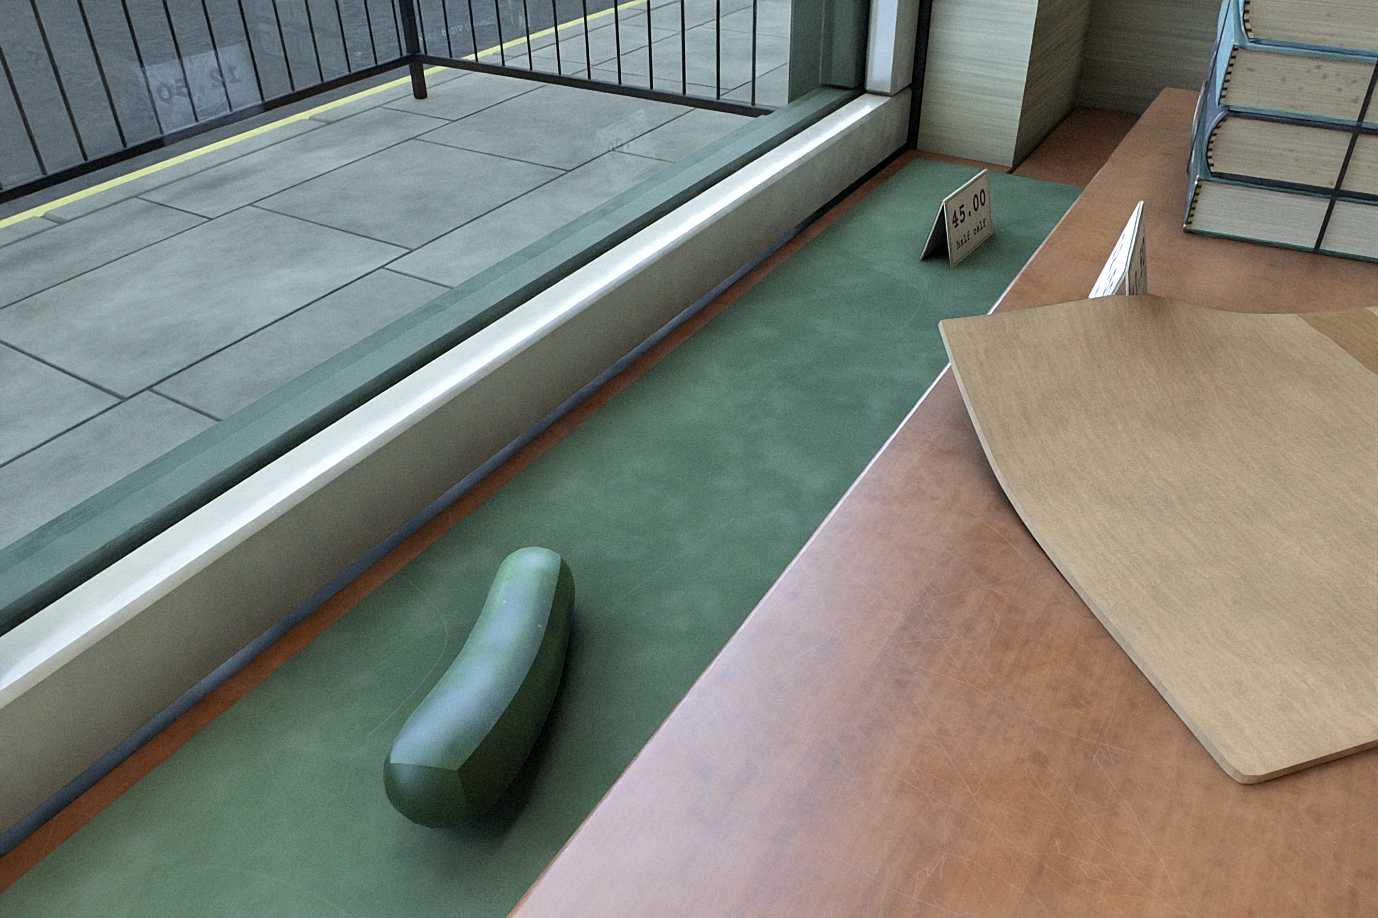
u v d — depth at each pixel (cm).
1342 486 37.3
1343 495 36.9
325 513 48.4
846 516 36.9
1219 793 26.9
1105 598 32.6
